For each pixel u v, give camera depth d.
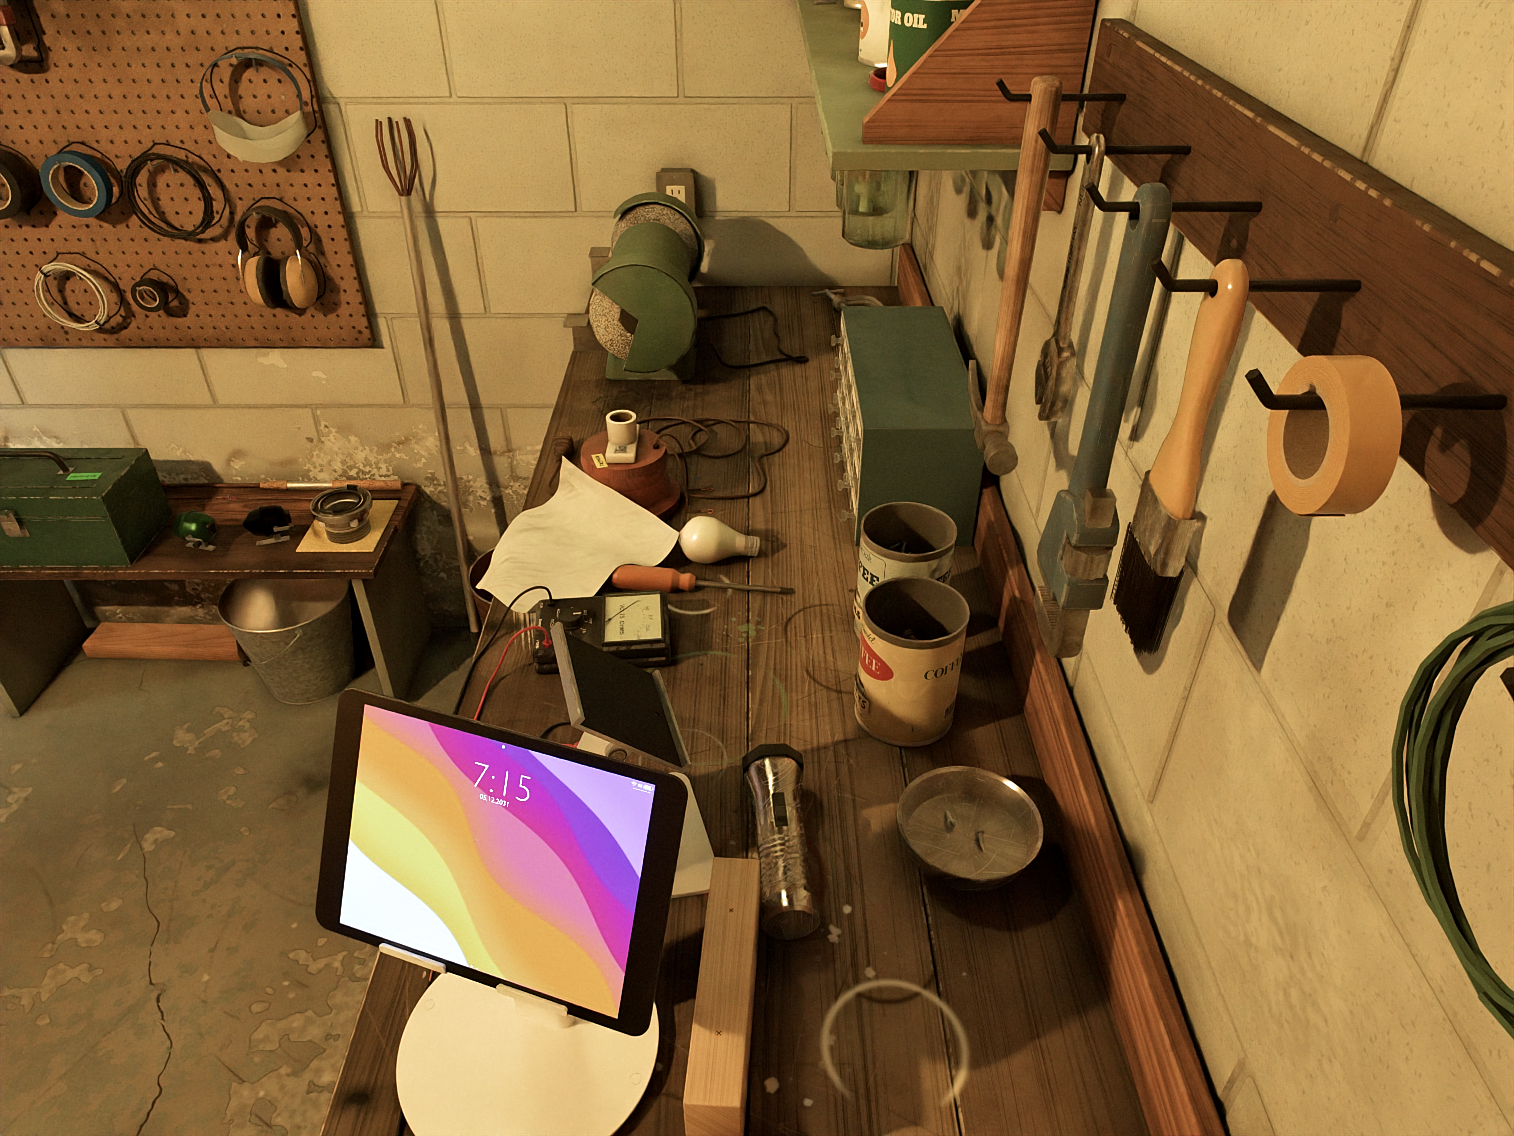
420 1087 0.777
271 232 1.993
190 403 2.236
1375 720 0.524
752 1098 0.780
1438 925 0.476
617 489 1.363
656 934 0.646
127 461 2.105
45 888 1.982
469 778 0.673
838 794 1.018
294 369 2.190
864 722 1.084
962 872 0.930
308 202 1.959
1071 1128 0.763
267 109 1.862
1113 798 0.904
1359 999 0.537
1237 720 0.672
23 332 2.112
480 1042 0.805
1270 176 0.587
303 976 1.834
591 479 1.368
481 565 2.339
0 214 1.906
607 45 1.827
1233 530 0.678
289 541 2.168
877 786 1.026
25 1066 1.704
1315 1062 0.579
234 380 2.204
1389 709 0.512
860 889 0.930
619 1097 0.772
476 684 1.143
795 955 0.877
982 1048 0.812
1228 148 0.638
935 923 0.902
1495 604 0.443
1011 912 0.910
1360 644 0.537
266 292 1.980
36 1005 1.790
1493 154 0.440
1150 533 0.579
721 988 0.755
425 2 1.787
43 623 2.425
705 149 1.931
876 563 1.124
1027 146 0.829
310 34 1.815
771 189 1.974
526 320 2.127
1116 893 0.827
